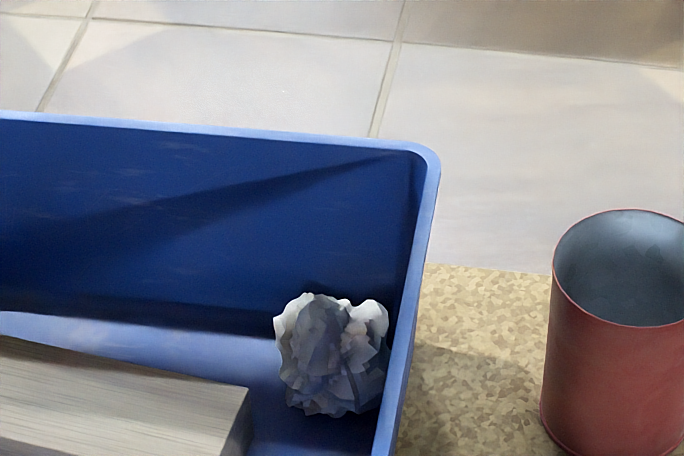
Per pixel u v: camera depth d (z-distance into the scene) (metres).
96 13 1.381
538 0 1.372
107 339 0.783
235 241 0.758
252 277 0.772
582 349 0.670
